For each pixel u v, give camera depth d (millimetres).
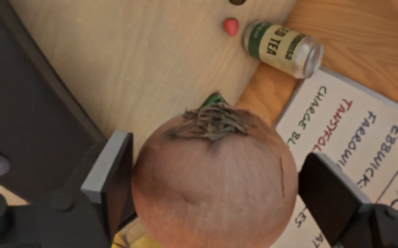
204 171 71
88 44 213
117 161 63
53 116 129
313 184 88
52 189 153
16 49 97
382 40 298
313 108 350
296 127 362
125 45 241
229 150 75
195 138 79
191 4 267
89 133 161
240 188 70
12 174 125
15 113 111
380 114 284
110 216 56
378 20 305
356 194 65
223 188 69
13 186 128
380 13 303
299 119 361
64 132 140
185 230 70
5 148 114
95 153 71
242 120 86
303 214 327
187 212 69
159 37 264
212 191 69
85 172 61
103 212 53
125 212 227
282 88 396
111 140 73
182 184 72
